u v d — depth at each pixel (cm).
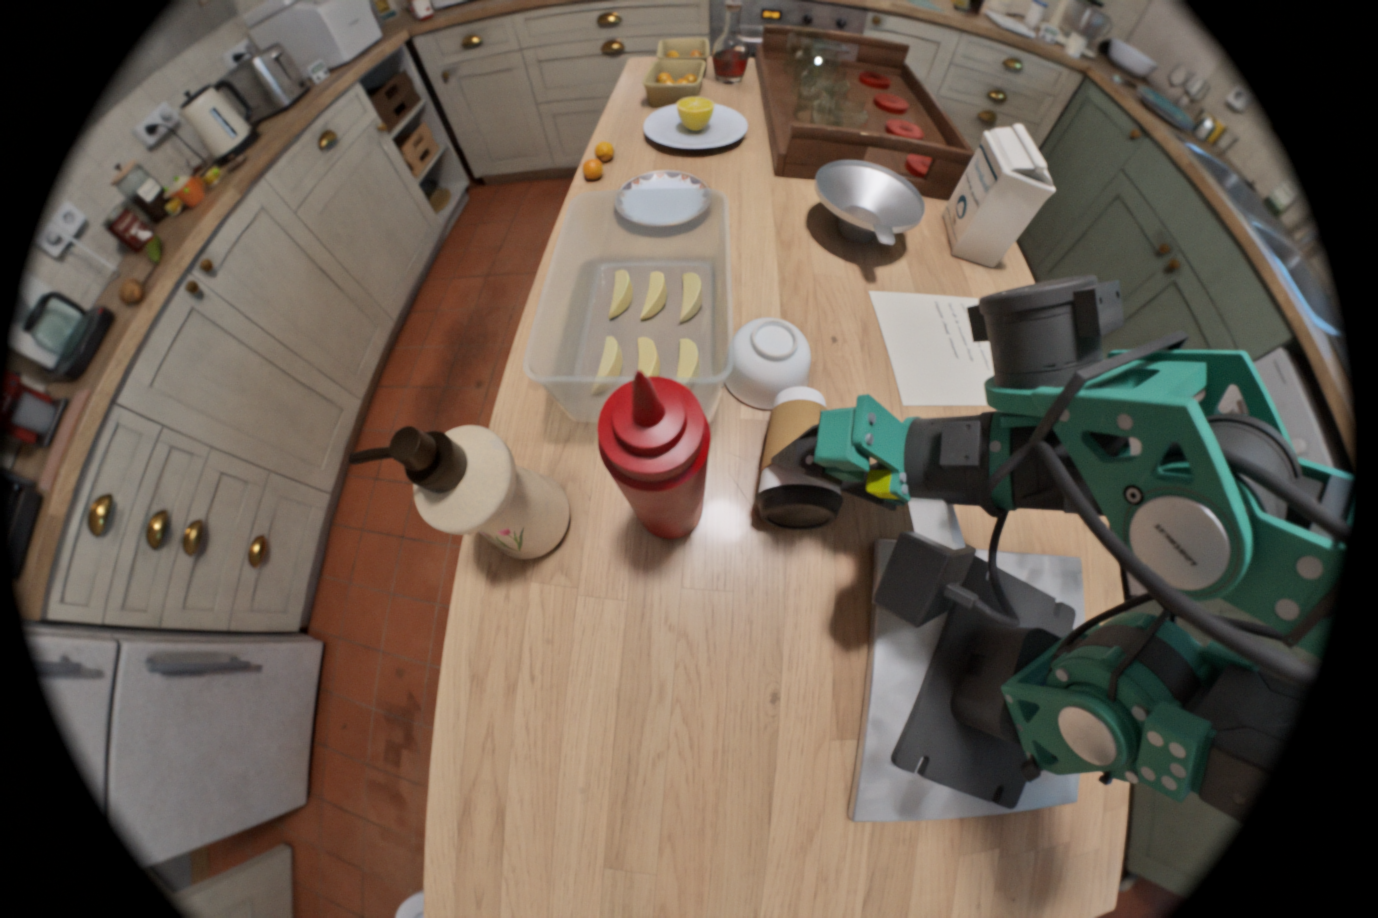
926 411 35.7
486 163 175.3
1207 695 9.2
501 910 21.3
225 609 77.1
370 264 127.5
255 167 71.5
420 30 108.4
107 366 46.4
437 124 147.4
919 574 19.3
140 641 49.8
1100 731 12.5
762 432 35.5
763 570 31.2
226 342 77.1
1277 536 5.8
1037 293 13.2
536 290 42.8
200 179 68.3
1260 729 6.4
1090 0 75.0
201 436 72.0
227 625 77.1
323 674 106.1
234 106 76.7
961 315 39.8
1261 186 62.0
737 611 30.2
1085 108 99.2
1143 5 78.8
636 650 29.3
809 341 38.9
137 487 55.2
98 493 46.2
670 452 17.0
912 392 36.4
